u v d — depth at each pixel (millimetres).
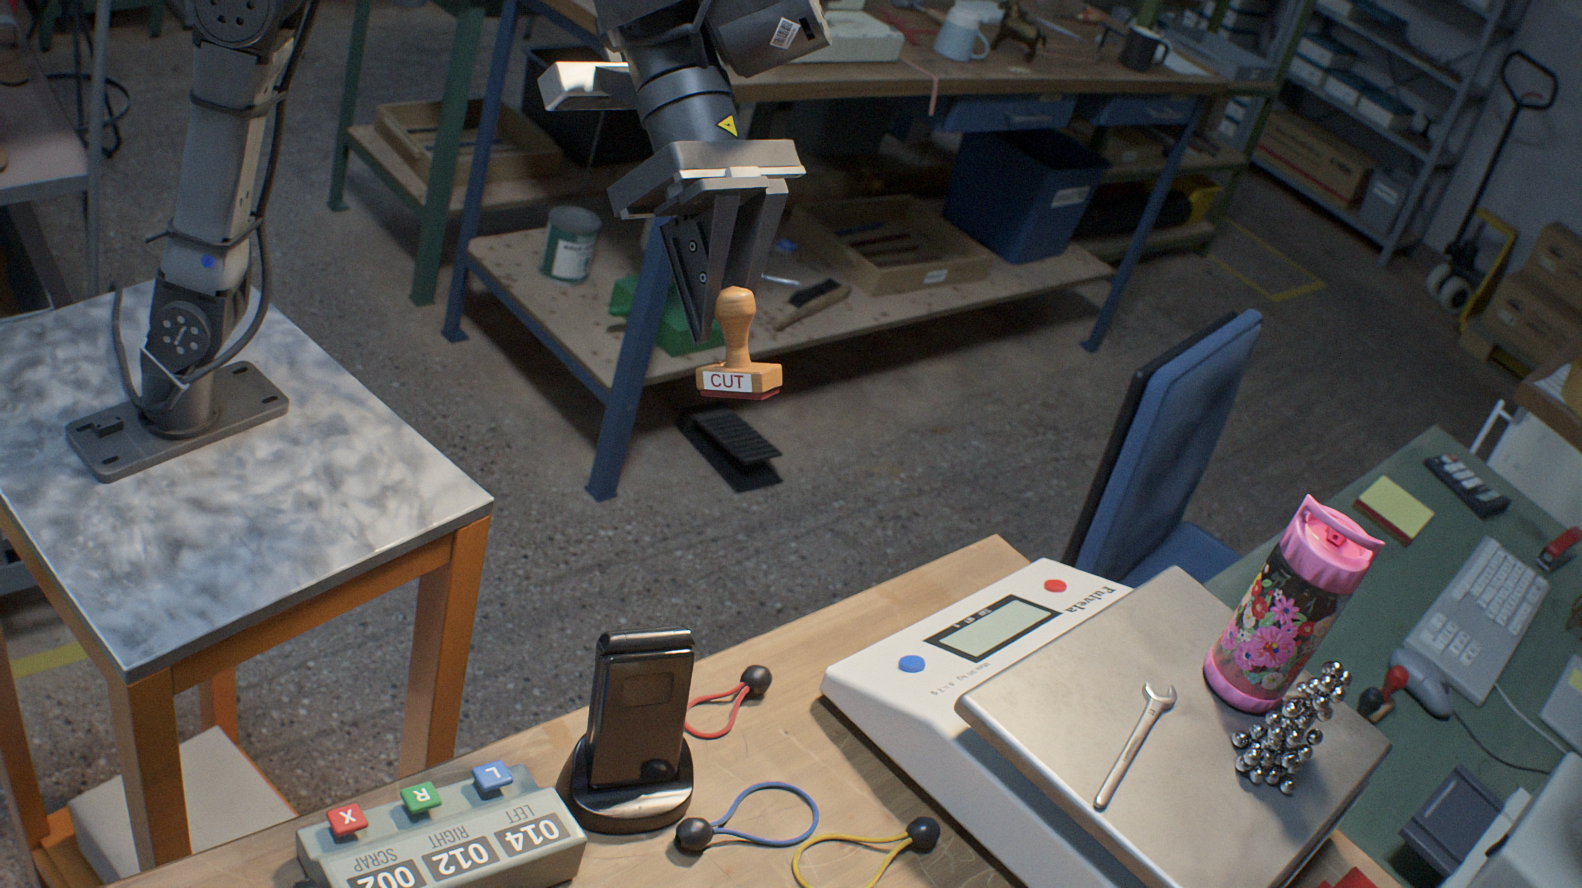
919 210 3329
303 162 3298
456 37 2533
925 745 884
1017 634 994
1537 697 1470
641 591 2317
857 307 2903
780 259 2995
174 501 893
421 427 2523
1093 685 886
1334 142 5384
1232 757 858
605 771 804
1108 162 3344
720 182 741
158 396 914
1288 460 3425
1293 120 5457
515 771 793
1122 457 1703
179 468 923
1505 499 1870
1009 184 3258
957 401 3171
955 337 3446
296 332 1109
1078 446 3157
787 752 911
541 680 2074
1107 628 944
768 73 2101
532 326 2532
